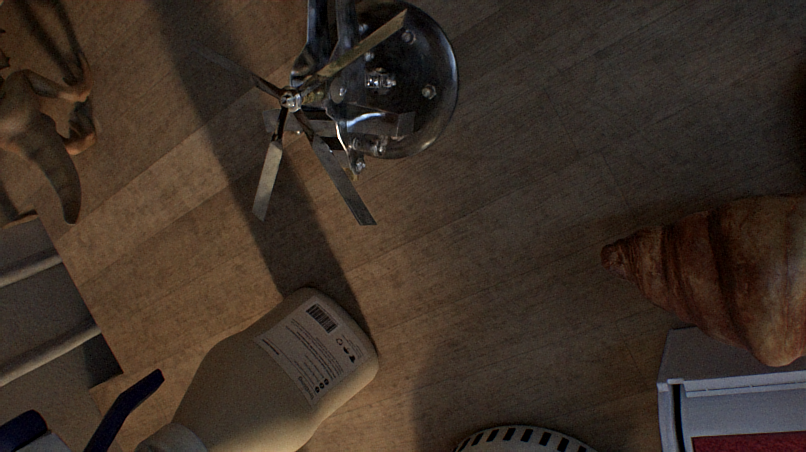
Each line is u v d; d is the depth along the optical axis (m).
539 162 0.344
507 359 0.383
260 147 0.420
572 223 0.344
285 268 0.437
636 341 0.346
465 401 0.403
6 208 0.561
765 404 0.266
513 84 0.339
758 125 0.293
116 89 0.463
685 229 0.256
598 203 0.336
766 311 0.230
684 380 0.283
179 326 0.499
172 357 0.513
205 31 0.415
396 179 0.383
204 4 0.410
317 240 0.420
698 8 0.291
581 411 0.371
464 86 0.350
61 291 0.598
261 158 0.422
